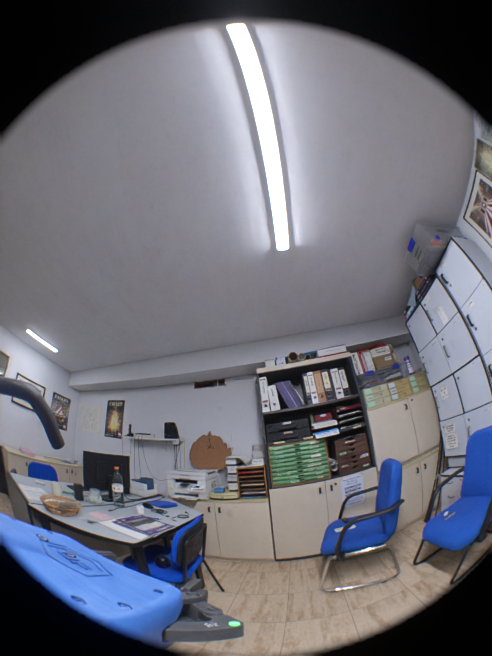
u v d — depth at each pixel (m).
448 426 0.996
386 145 0.545
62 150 0.350
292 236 1.165
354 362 1.894
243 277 1.448
